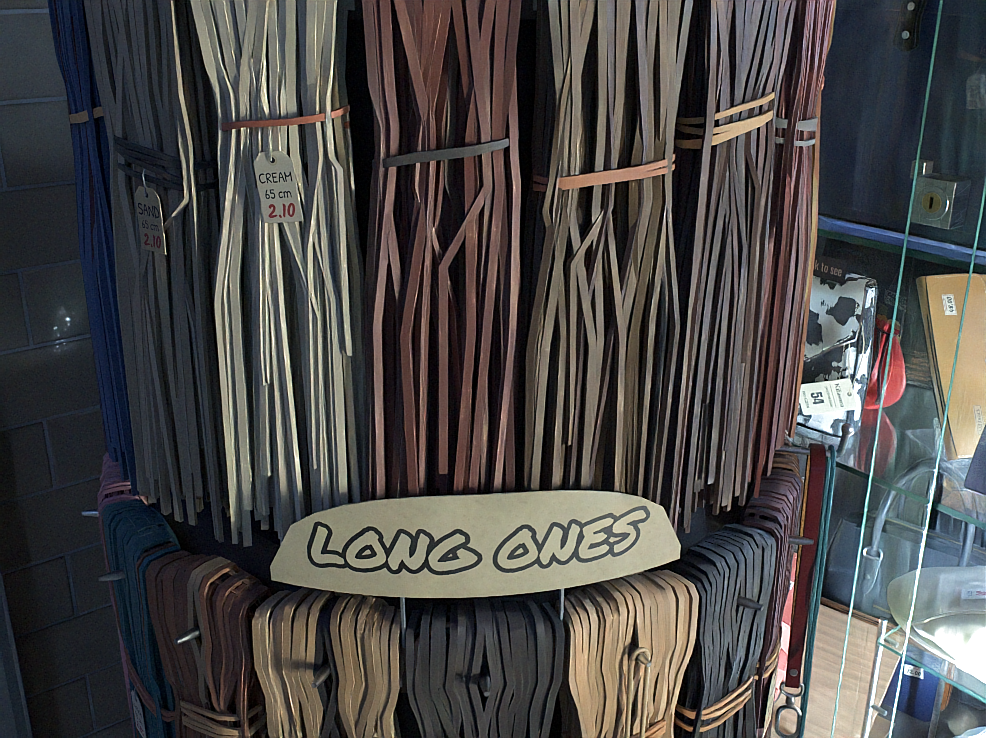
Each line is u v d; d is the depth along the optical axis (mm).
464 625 542
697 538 648
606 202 487
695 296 523
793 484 687
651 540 553
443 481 526
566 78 458
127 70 500
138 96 502
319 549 531
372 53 448
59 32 560
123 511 649
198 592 575
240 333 516
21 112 783
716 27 482
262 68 462
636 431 538
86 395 877
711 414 569
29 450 860
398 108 468
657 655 580
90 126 543
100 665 958
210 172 508
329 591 563
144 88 496
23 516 873
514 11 443
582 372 514
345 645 546
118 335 583
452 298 491
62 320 846
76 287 845
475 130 461
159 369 561
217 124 484
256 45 458
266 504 553
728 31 489
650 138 485
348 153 483
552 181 475
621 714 583
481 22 445
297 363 530
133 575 621
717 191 515
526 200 535
